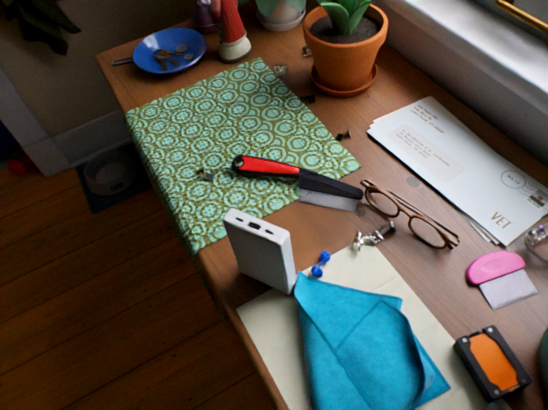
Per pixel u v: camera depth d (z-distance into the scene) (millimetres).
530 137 599
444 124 631
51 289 1449
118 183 1642
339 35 642
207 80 743
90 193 1681
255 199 582
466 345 433
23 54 1429
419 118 642
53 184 1730
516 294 476
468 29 604
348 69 646
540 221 529
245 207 576
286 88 713
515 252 508
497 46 576
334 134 645
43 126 1628
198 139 660
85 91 1618
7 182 1750
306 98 694
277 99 699
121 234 1558
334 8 577
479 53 579
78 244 1548
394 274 504
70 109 1636
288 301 495
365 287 497
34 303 1424
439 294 485
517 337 450
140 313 1372
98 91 1643
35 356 1318
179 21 1617
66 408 1220
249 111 687
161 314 1363
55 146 1681
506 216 531
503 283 483
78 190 1701
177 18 1605
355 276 506
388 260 515
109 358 1294
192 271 1445
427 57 710
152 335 1325
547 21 561
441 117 640
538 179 566
